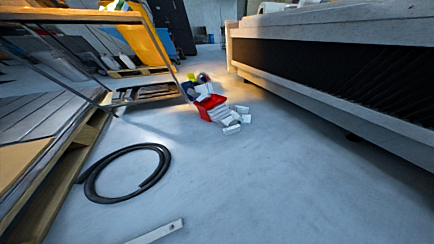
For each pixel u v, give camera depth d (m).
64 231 0.436
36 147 0.543
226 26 1.174
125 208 0.492
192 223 0.452
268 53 0.915
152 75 2.029
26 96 0.982
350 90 0.574
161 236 0.405
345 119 0.724
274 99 1.277
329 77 0.627
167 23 2.797
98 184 0.571
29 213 0.465
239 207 0.492
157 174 0.601
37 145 0.553
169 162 0.645
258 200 0.512
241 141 0.790
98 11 0.516
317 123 0.939
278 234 0.426
